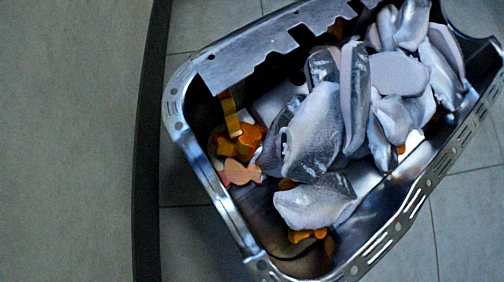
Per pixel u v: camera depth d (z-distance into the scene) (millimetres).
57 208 164
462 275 366
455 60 317
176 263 379
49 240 148
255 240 235
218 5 540
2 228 106
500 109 480
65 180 179
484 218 398
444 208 407
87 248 198
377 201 292
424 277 370
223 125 402
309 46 452
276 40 275
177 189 416
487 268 366
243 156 358
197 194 414
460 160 437
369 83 266
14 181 121
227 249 388
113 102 276
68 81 187
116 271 244
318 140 279
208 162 276
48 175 157
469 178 425
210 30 516
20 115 129
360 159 366
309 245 349
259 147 390
